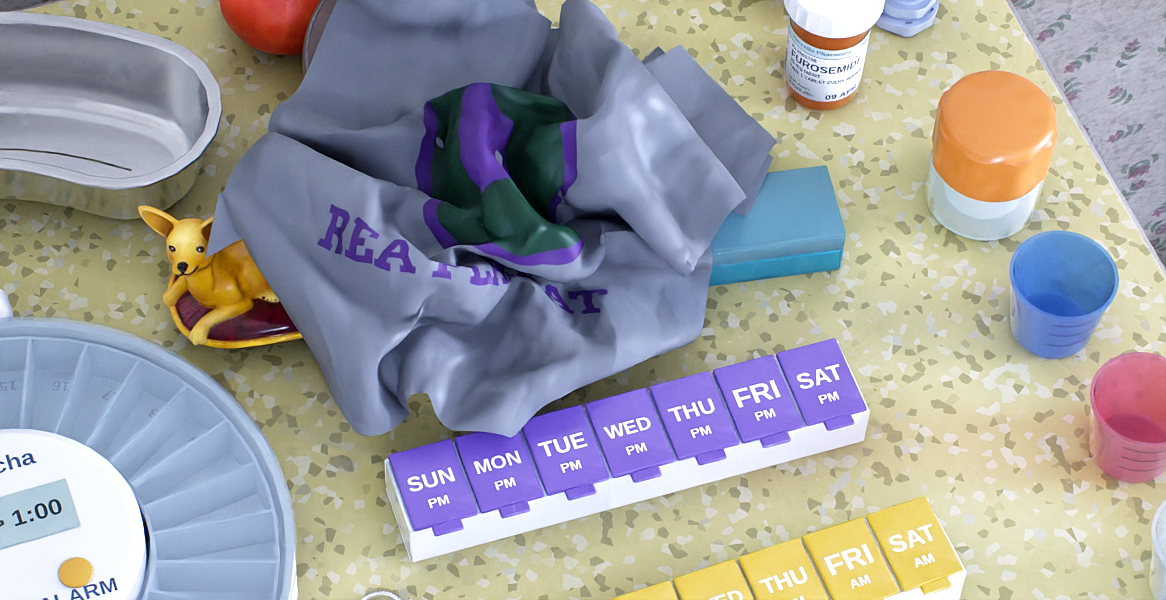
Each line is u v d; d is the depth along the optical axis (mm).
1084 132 1368
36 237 1317
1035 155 1289
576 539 1242
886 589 1205
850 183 1347
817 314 1307
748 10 1400
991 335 1304
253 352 1288
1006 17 1403
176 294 1279
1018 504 1258
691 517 1249
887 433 1275
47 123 1350
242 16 1347
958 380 1291
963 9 1405
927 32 1396
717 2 1402
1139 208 1916
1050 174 1353
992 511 1255
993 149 1286
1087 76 1781
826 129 1363
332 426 1268
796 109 1369
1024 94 1303
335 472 1256
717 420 1246
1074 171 1354
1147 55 1786
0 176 1301
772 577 1206
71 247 1315
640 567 1236
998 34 1397
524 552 1238
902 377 1291
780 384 1257
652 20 1395
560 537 1242
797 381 1258
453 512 1218
